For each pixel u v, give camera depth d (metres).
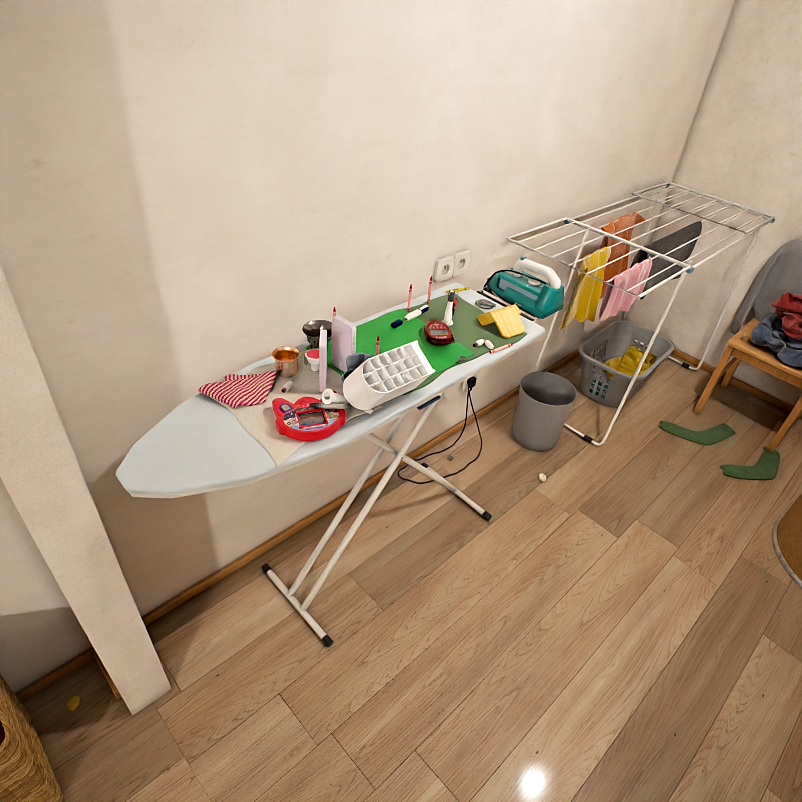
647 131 2.468
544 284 1.790
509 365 2.685
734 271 2.897
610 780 1.519
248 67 1.126
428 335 1.567
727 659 1.825
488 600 1.941
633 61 2.103
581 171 2.245
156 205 1.140
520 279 1.805
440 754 1.544
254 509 1.877
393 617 1.864
